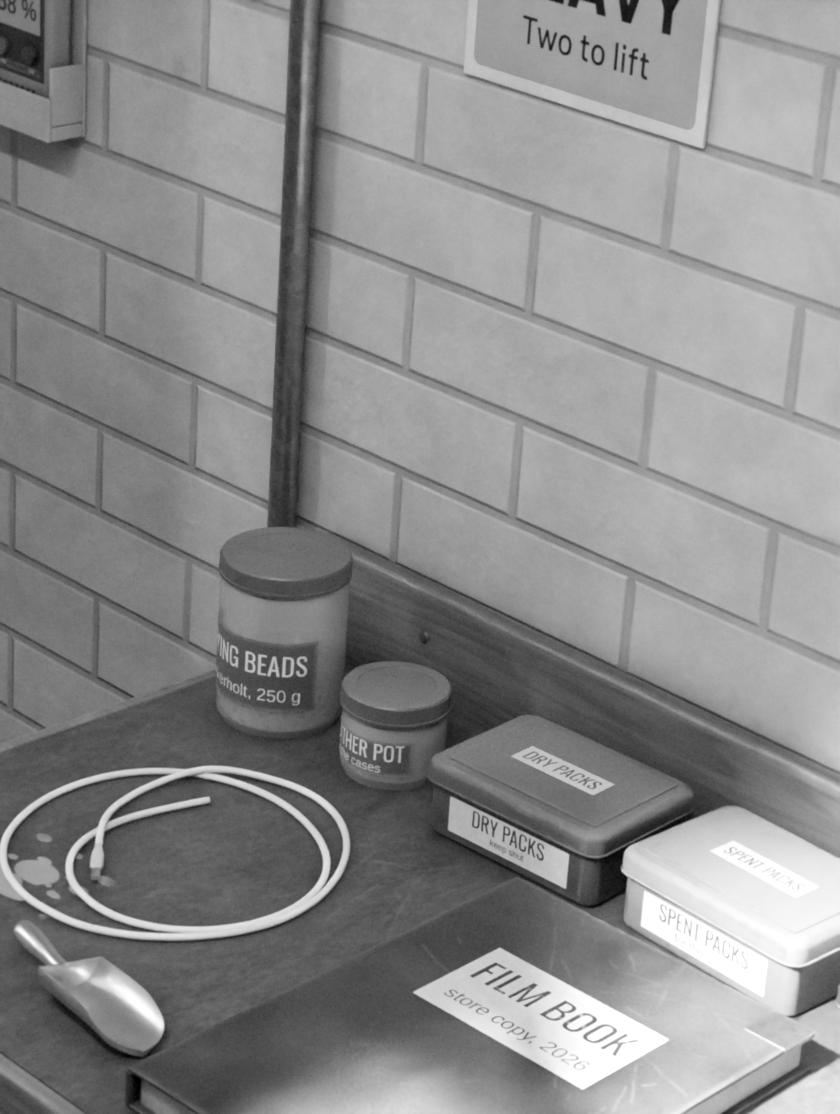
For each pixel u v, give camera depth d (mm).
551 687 2055
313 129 2106
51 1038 1716
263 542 2078
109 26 2255
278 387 2176
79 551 2446
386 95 2057
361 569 2169
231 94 2173
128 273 2311
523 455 2046
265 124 2155
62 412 2417
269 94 2144
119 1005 1743
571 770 1938
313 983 1736
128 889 1873
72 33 2282
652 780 1934
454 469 2099
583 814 1885
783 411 1869
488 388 2054
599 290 1957
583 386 1989
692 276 1896
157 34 2217
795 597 1899
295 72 2082
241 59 2156
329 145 2111
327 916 1858
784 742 1936
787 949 1761
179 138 2228
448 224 2044
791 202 1825
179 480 2328
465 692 2120
